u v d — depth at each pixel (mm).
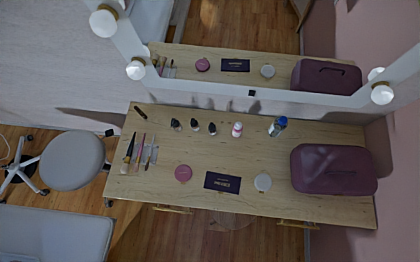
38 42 622
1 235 896
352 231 947
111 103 1032
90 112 1206
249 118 949
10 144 1670
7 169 1442
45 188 1553
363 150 777
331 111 842
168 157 883
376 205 817
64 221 920
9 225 911
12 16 530
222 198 826
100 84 844
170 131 924
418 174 654
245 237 1448
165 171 862
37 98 1082
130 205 1516
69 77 816
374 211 824
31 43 630
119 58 654
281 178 856
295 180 786
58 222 918
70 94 980
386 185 778
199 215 1496
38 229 906
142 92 871
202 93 818
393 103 728
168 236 1447
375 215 817
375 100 566
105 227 917
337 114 862
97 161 1103
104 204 1517
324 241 1186
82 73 773
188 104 937
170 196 827
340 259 1015
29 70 797
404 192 697
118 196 826
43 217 925
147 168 841
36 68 776
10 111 1376
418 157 660
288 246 1431
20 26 562
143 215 1493
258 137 917
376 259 788
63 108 1191
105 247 903
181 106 968
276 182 850
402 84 618
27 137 1641
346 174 745
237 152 893
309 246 1368
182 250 1418
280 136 920
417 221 640
